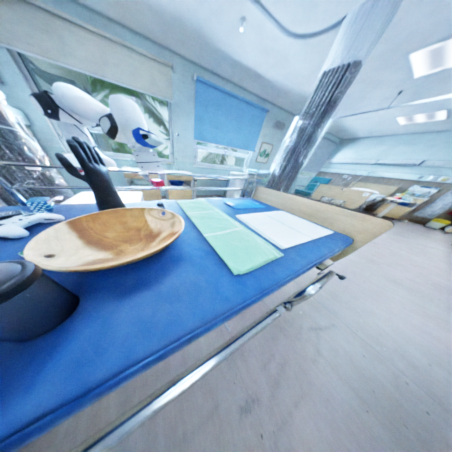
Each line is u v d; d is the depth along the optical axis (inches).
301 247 20.19
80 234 13.92
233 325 27.55
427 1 33.75
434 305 38.01
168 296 10.76
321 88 37.41
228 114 84.87
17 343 7.28
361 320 31.55
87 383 6.39
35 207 19.15
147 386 19.04
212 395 18.94
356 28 31.67
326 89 36.91
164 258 14.66
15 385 6.05
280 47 51.01
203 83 69.62
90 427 15.78
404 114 88.12
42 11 41.47
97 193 16.80
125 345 7.76
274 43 49.70
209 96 74.38
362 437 17.15
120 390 18.47
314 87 39.48
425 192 115.87
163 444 15.32
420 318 33.73
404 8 35.60
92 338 7.84
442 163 106.67
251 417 17.62
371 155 140.75
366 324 30.79
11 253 12.96
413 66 52.03
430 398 21.01
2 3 38.44
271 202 45.43
